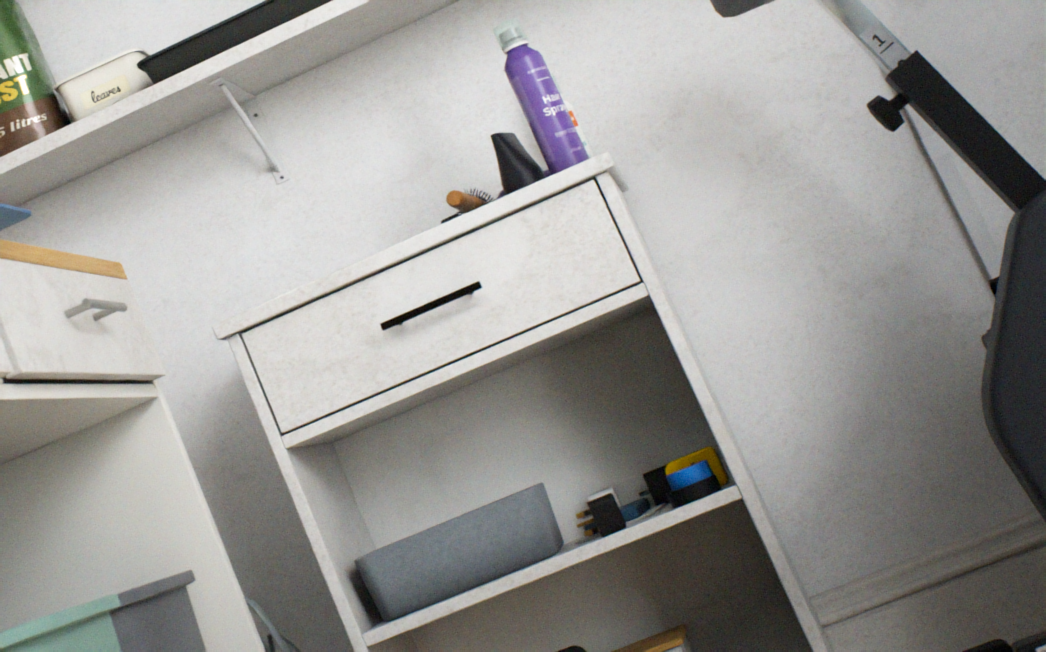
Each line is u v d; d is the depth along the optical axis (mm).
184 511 2335
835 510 2580
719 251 2656
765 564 2568
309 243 2809
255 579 2776
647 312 2644
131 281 2874
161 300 2859
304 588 2756
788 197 2640
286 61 2733
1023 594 2490
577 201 2401
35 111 2803
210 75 2648
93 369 2100
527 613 2642
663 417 2624
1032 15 2583
